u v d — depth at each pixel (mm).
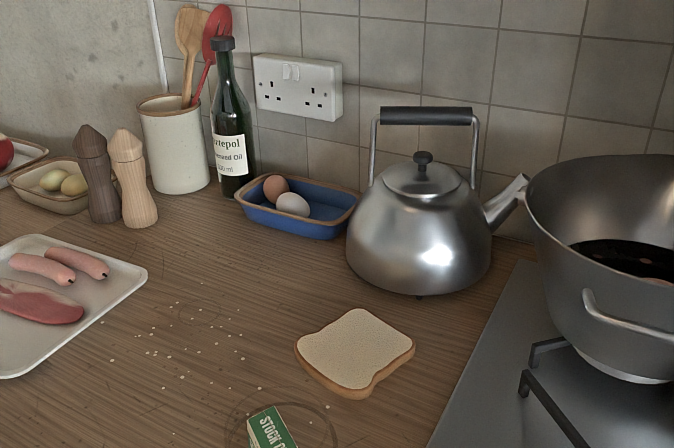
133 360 651
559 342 608
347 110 899
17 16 1199
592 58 695
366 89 865
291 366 639
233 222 916
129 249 852
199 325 701
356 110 891
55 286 773
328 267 803
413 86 826
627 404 574
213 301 742
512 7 713
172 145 953
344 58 860
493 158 816
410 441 550
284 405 591
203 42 950
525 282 751
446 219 692
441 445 536
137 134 1184
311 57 887
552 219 666
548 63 722
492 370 617
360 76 860
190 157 976
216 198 987
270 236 877
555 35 703
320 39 865
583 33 687
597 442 536
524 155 792
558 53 711
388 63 828
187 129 953
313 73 858
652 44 658
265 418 505
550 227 664
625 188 685
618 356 550
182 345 671
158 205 969
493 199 747
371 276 730
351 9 818
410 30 790
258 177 961
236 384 617
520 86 752
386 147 894
